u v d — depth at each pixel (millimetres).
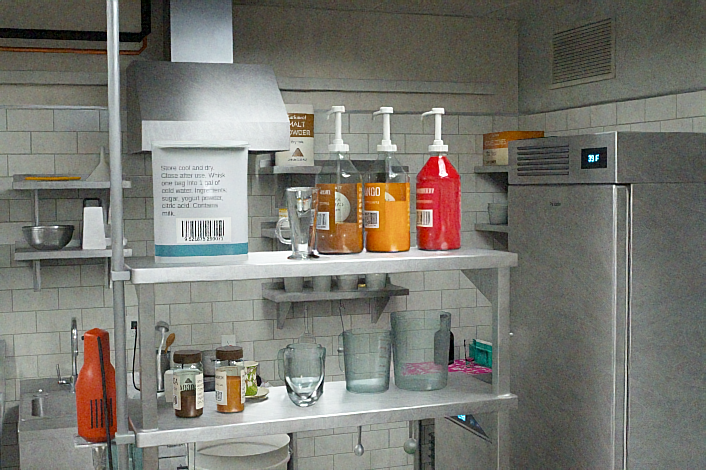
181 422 1844
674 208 3052
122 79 4202
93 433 1864
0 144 4070
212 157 1882
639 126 3940
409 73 4703
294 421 1870
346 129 4603
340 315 4407
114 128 1742
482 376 4472
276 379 4549
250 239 4470
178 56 4044
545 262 3388
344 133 4602
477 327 4903
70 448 3575
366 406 1964
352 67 4600
